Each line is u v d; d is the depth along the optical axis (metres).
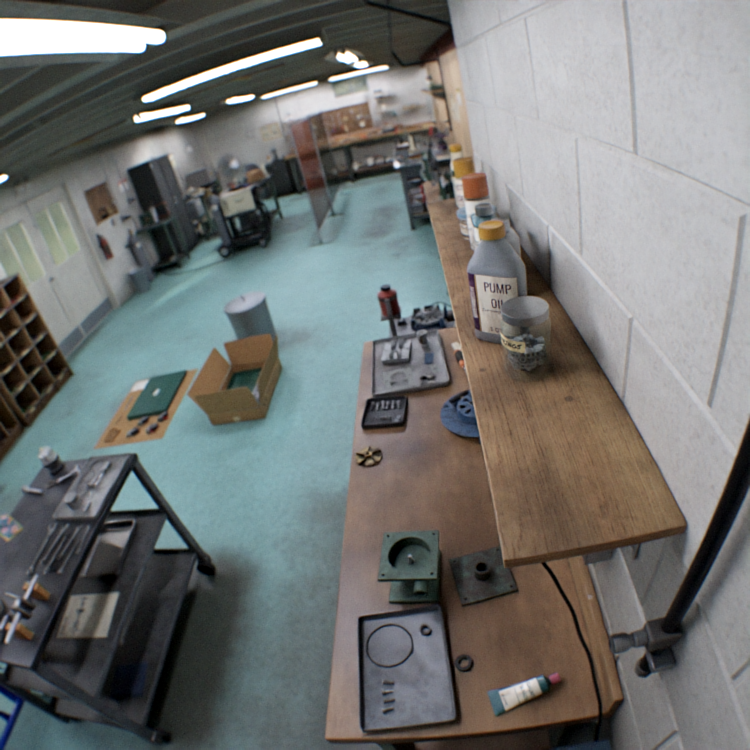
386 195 8.185
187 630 2.050
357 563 1.196
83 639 1.541
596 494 0.533
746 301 0.315
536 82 0.732
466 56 1.345
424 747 1.292
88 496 1.703
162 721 1.659
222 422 3.421
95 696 1.314
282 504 2.655
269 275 5.909
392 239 6.034
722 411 0.376
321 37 2.226
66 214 5.490
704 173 0.333
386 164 9.765
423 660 0.940
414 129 9.414
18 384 4.104
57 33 0.704
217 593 2.213
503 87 0.981
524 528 0.520
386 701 0.871
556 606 0.975
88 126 3.267
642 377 0.564
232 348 3.842
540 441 0.627
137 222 7.098
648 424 0.562
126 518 2.090
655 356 0.514
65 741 1.569
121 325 5.784
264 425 3.314
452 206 1.618
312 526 2.479
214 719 1.657
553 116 0.696
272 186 8.039
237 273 6.303
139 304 6.312
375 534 1.264
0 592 1.336
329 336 4.192
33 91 1.433
